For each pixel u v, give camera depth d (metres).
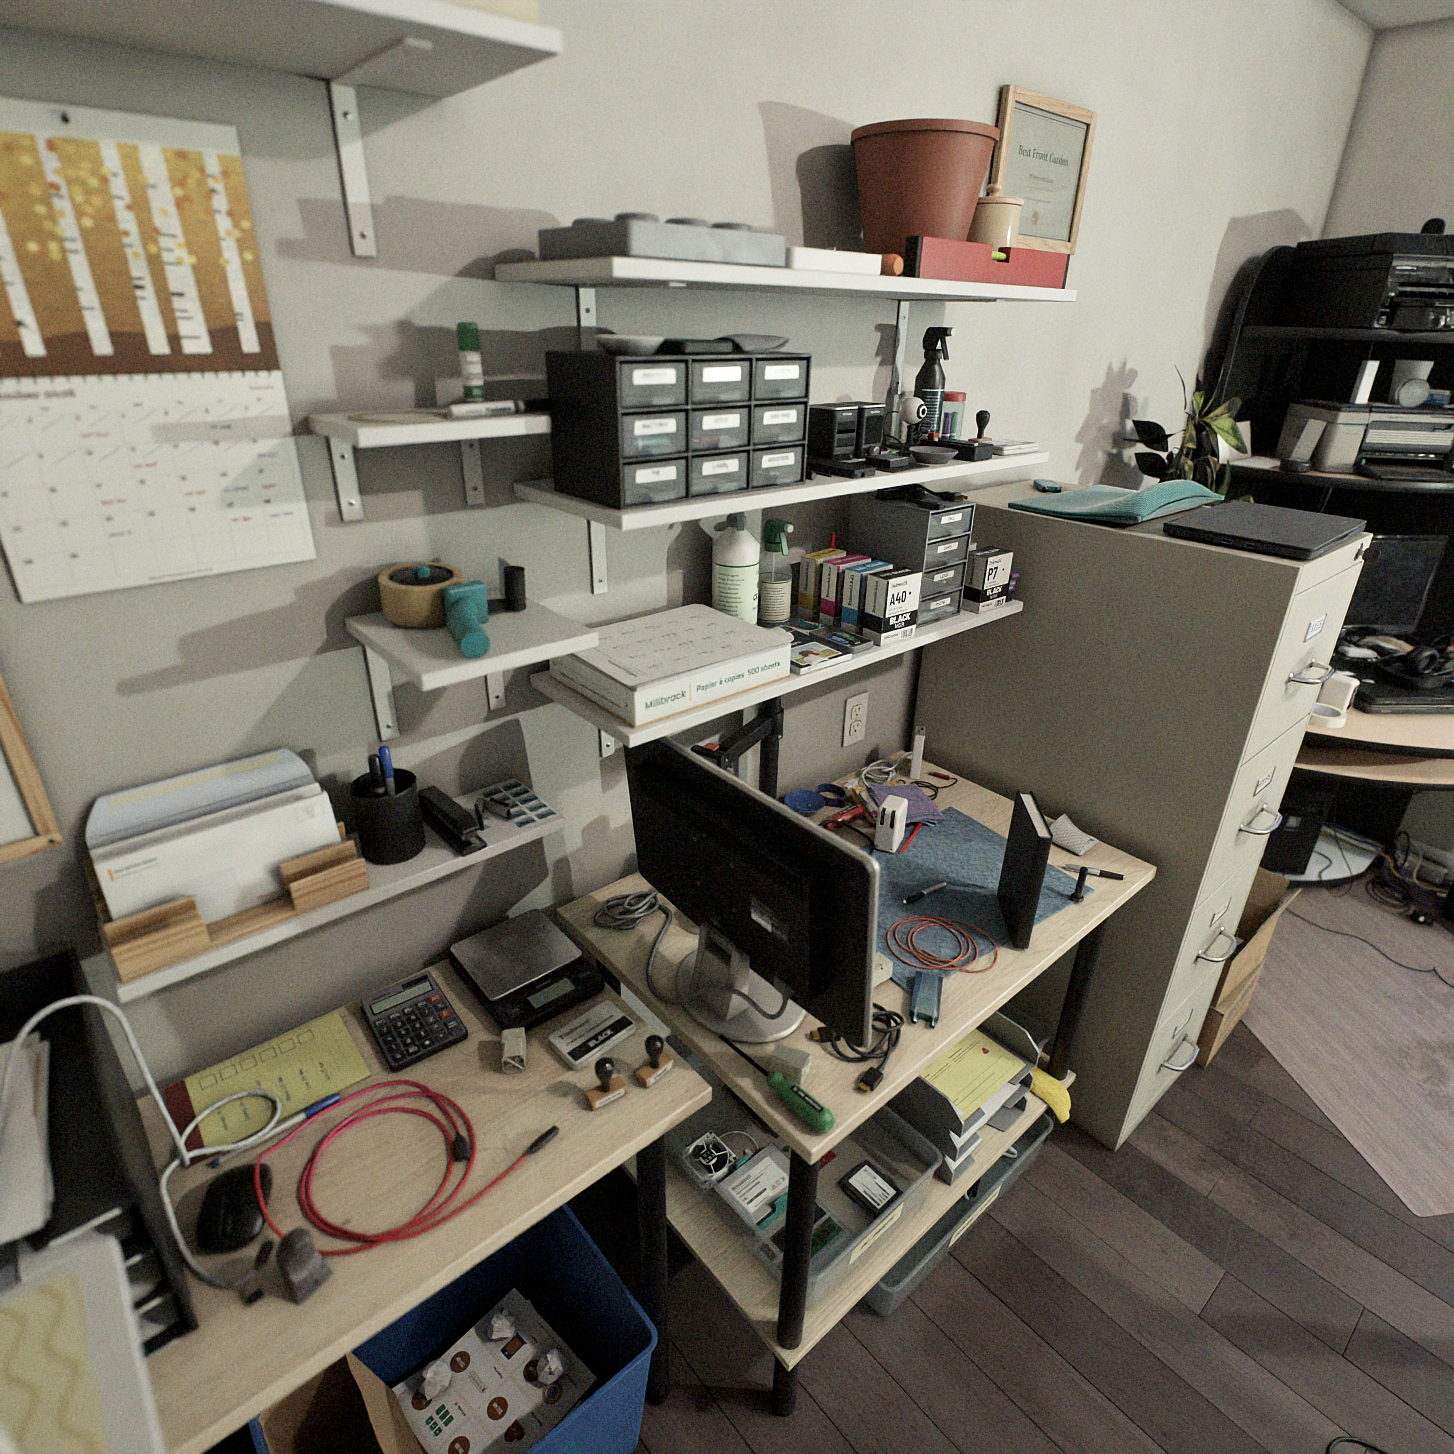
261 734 1.029
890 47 1.296
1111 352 2.022
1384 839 2.790
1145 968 1.667
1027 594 1.647
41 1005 0.927
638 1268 1.605
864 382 1.507
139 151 0.775
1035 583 1.627
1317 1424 1.386
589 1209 1.709
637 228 0.855
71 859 0.939
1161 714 1.507
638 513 0.971
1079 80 1.612
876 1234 1.412
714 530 1.394
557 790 1.362
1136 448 2.271
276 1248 0.840
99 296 0.791
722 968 1.175
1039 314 1.781
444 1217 0.924
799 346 1.380
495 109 0.964
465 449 1.071
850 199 1.346
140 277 0.806
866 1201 1.506
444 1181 0.963
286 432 0.932
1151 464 2.170
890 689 1.887
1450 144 2.331
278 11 0.657
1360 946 2.476
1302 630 1.407
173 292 0.826
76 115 0.739
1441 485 2.172
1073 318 1.869
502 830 1.162
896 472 1.260
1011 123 1.497
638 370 0.932
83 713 0.900
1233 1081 2.027
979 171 1.210
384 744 1.140
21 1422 0.513
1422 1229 1.694
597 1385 1.422
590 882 1.480
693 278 0.913
